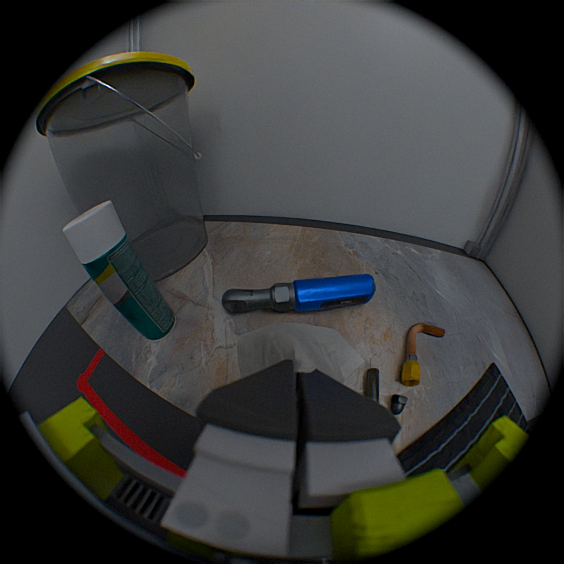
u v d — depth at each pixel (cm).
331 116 28.6
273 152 37.9
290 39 16.6
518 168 12.8
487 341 15.7
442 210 33.4
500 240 25.1
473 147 19.4
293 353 9.7
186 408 14.4
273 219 48.8
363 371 17.2
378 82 19.8
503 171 17.7
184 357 19.1
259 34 16.1
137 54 6.1
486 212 27.0
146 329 18.4
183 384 16.5
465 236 34.4
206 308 25.2
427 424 10.9
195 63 21.9
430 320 21.0
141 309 16.7
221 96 29.1
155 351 19.4
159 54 8.2
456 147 21.9
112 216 11.8
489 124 13.0
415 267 30.5
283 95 27.4
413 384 14.3
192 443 11.8
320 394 5.1
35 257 16.1
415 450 9.0
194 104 30.8
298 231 42.0
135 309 16.1
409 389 14.5
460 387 12.6
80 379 13.9
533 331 11.9
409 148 27.6
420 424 11.2
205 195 50.7
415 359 15.6
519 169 12.8
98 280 12.1
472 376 12.9
